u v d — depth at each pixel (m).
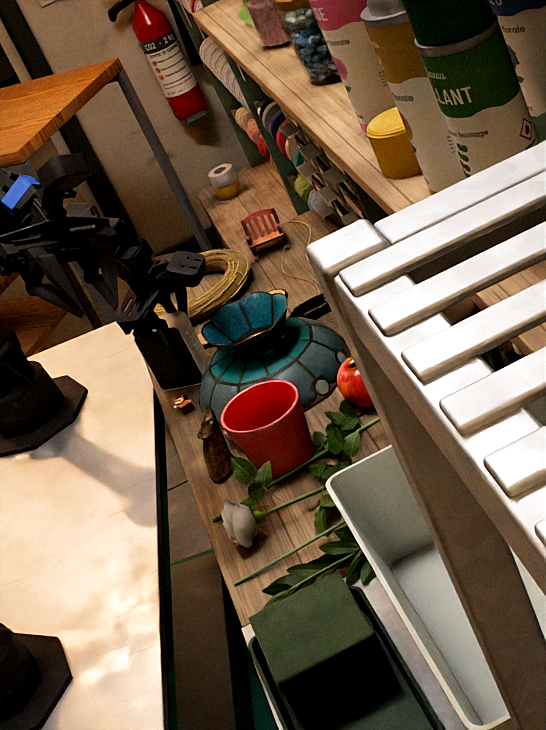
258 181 3.438
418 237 0.399
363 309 0.382
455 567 0.479
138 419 2.039
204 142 4.092
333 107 1.420
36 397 2.109
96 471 1.960
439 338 0.347
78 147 3.978
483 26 0.897
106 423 2.069
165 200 4.153
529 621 0.503
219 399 1.766
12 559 1.851
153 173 4.098
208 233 4.232
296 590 1.441
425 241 0.395
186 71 3.838
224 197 3.410
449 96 0.929
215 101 4.036
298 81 1.539
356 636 1.223
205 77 3.989
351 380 1.647
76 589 1.729
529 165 0.417
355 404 1.670
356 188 1.800
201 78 3.988
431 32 0.900
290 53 1.642
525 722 0.532
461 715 0.975
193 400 1.875
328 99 1.447
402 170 1.192
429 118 1.052
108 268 1.380
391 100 1.266
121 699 1.510
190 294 2.166
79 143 3.973
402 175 1.196
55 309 3.877
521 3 1.075
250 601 1.456
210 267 2.184
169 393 1.919
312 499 1.569
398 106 1.067
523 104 0.943
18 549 1.866
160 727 1.445
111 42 3.859
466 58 0.903
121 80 3.252
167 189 4.136
